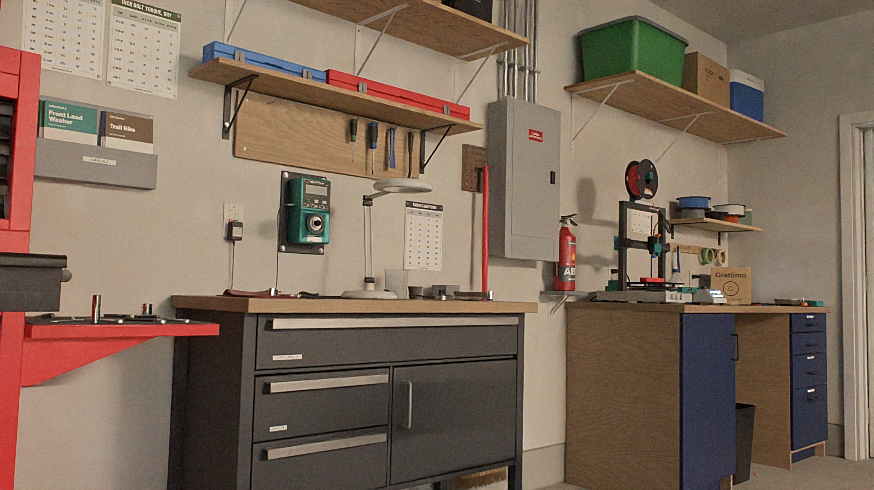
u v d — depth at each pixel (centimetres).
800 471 392.6
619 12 406.7
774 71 473.1
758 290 471.3
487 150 326.9
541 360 348.3
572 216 369.5
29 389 197.1
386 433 220.5
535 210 328.3
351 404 215.6
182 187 228.7
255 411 193.9
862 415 426.6
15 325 147.2
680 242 444.7
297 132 256.3
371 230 257.1
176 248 226.7
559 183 341.9
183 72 230.3
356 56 277.5
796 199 457.5
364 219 257.1
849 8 432.5
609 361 343.1
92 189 210.1
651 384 326.2
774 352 406.2
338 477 211.5
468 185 314.4
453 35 288.3
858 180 436.8
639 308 331.0
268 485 195.8
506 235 314.6
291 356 202.0
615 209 396.8
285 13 257.0
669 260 434.8
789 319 401.6
